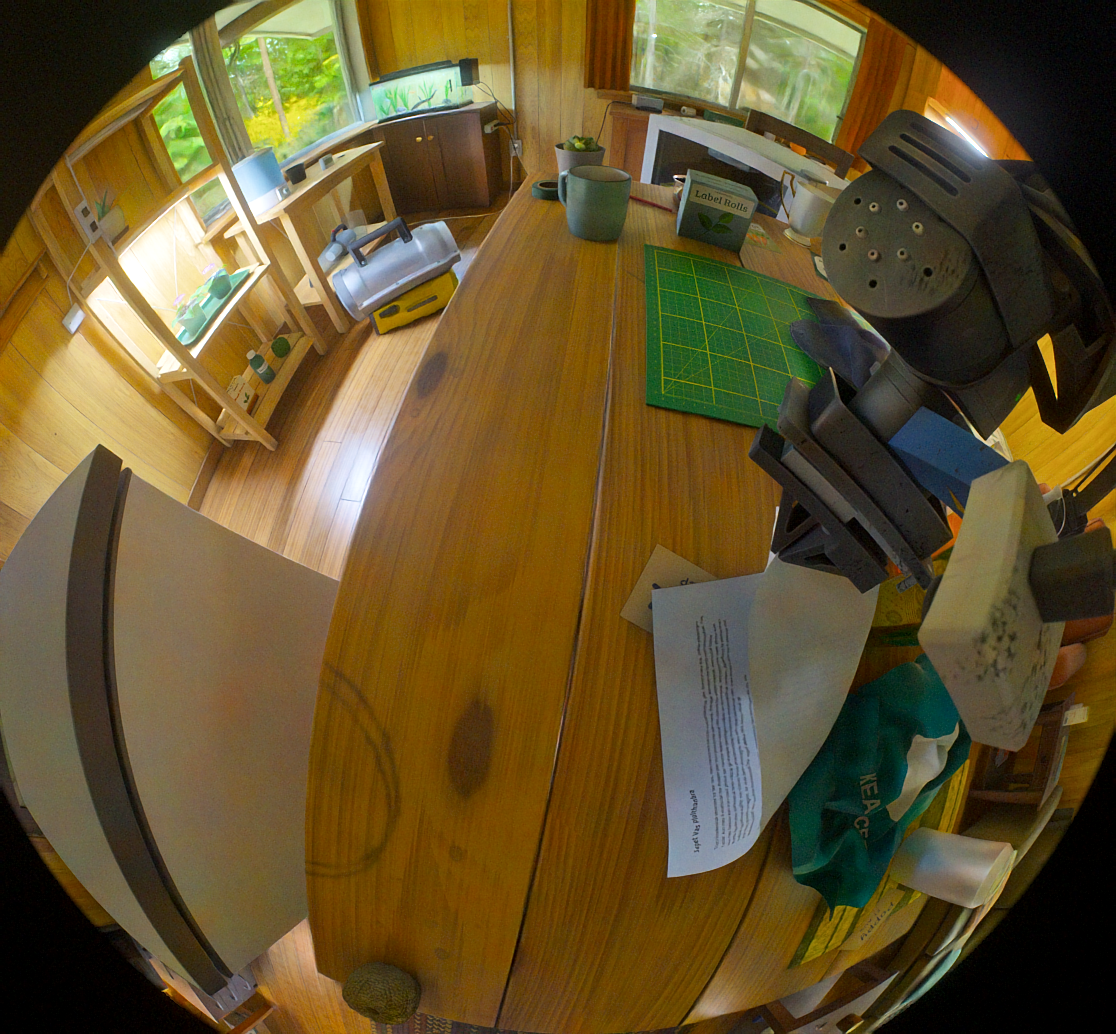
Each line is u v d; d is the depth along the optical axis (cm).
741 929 14.8
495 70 100.4
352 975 10.5
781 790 14.4
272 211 73.6
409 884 17.7
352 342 134.8
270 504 109.3
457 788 21.0
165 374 70.3
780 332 35.3
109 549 20.4
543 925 16.5
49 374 27.4
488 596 25.7
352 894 16.7
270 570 52.7
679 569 26.0
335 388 125.9
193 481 104.6
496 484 28.6
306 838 18.4
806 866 14.1
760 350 33.9
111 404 57.8
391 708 22.9
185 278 71.1
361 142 122.0
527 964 14.7
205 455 109.2
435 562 26.6
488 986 13.3
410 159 139.9
